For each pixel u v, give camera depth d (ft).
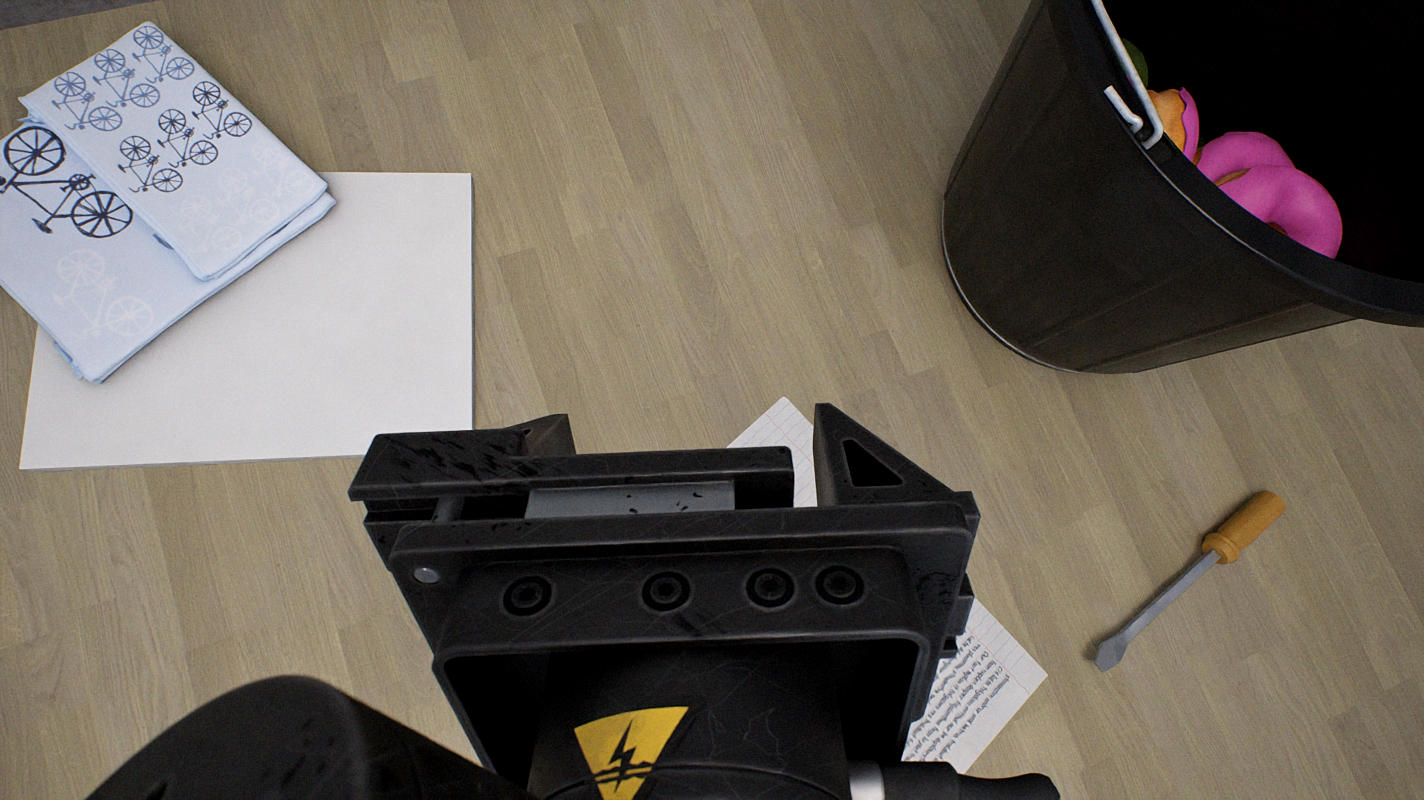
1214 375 2.023
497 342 1.791
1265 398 2.028
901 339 1.928
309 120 1.855
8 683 1.508
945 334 1.947
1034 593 1.822
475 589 0.434
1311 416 2.034
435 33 1.952
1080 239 1.393
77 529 1.586
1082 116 1.231
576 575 0.439
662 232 1.909
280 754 0.201
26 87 1.783
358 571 1.638
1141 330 1.515
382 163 1.854
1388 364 2.104
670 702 0.386
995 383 1.934
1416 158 1.564
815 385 1.870
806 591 0.424
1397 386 2.091
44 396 1.599
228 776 0.208
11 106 1.768
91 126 1.687
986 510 1.854
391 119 1.883
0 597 1.540
